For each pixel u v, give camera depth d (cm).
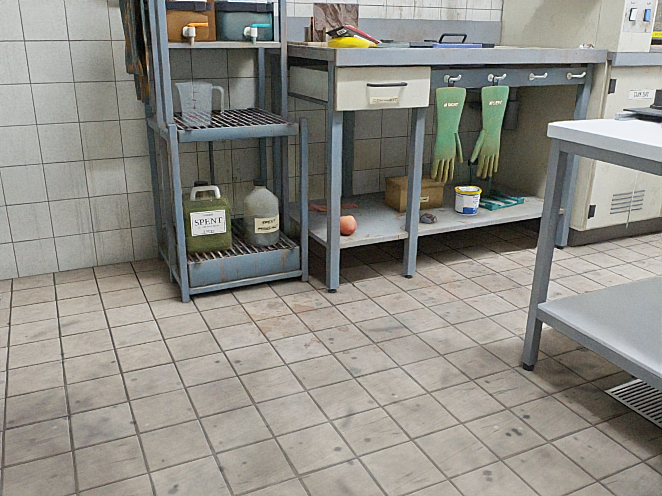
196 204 229.7
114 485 134.3
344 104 207.0
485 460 144.0
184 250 216.7
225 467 140.6
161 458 143.2
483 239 295.6
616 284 245.0
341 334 202.3
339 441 150.0
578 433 153.9
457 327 208.1
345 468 140.8
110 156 243.9
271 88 259.1
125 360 184.6
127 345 193.4
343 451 146.5
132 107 241.6
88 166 241.4
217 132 209.3
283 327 206.4
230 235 233.1
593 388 173.4
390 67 210.2
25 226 238.1
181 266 218.1
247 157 269.7
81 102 232.8
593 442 150.5
